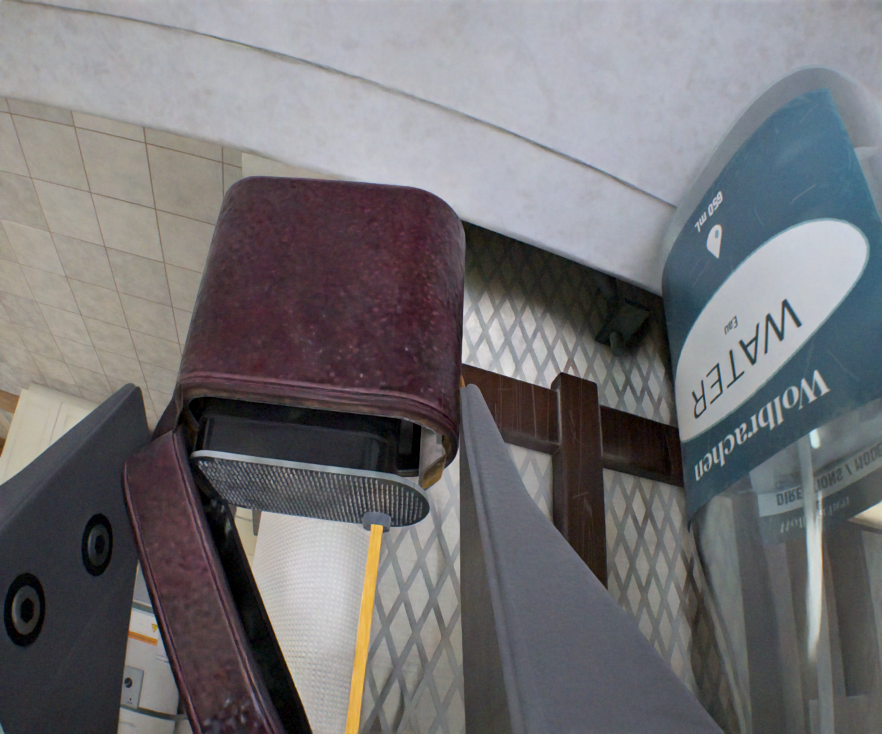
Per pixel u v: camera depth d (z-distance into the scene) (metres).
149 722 2.873
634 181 0.180
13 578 0.059
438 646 0.201
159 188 1.603
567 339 0.284
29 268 1.984
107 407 0.084
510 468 0.070
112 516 0.083
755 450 0.125
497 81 0.158
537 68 0.153
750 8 0.125
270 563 0.179
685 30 0.135
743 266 0.138
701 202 0.162
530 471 0.246
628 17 0.136
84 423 0.079
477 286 0.281
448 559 0.216
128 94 0.171
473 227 0.295
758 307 0.130
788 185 0.125
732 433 0.135
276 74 0.164
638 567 0.241
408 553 0.214
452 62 0.155
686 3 0.129
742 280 0.138
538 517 0.061
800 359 0.114
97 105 0.174
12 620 0.058
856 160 0.111
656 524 0.252
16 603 0.058
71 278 2.019
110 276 1.985
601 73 0.151
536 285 0.291
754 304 0.132
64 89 0.168
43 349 2.527
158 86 0.168
